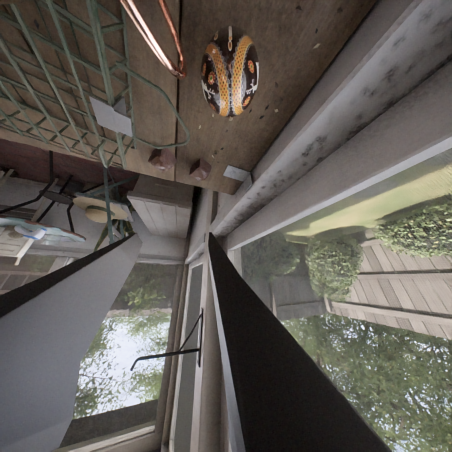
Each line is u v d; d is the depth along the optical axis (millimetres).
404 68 80
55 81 108
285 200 200
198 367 328
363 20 81
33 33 62
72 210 1345
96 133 111
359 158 115
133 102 124
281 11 78
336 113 106
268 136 155
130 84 110
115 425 1474
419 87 85
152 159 166
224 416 253
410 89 89
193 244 1135
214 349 320
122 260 62
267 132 150
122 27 80
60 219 1271
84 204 925
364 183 113
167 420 915
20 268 1046
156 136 157
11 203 1172
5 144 932
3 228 747
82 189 1377
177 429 824
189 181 234
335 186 132
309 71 102
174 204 831
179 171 211
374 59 77
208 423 258
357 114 106
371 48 75
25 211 1114
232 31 62
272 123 141
